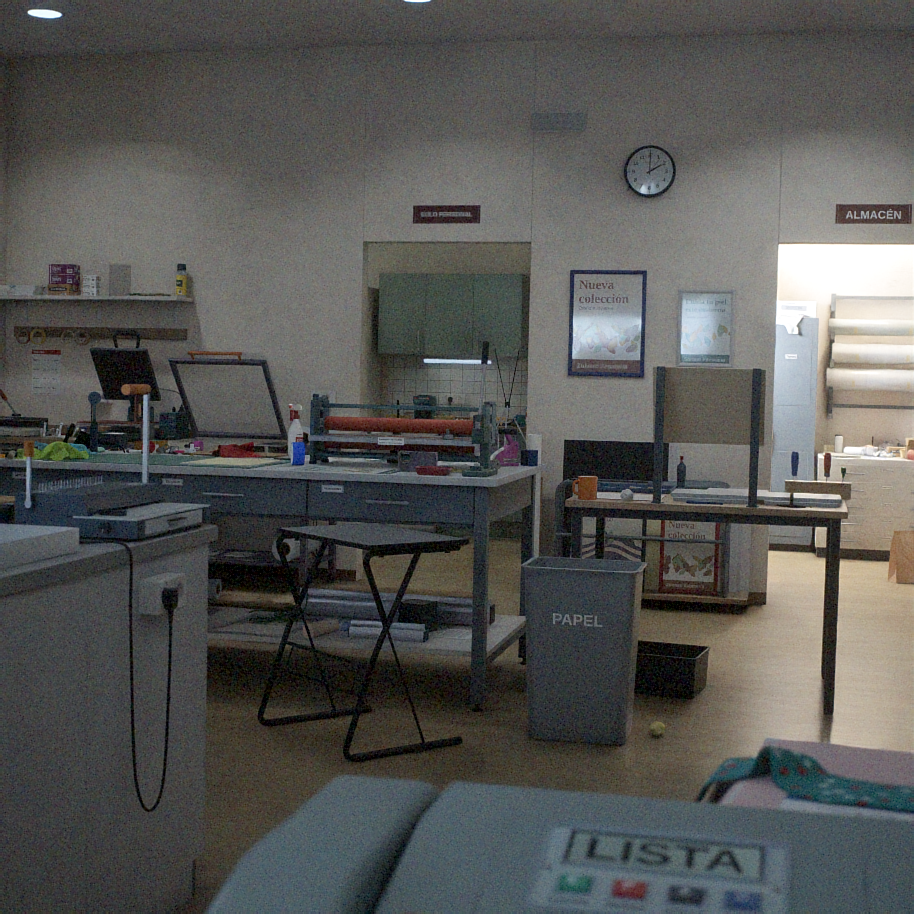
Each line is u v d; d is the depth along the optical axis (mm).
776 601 8547
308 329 9000
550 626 5087
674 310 8472
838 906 1005
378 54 8819
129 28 8519
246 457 6418
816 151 8245
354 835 1088
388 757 4845
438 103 8745
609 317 8557
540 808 1169
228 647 6720
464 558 10254
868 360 11121
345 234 8918
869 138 8174
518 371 11946
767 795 1394
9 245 9455
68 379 9397
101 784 3019
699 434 5767
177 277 9082
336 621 5943
